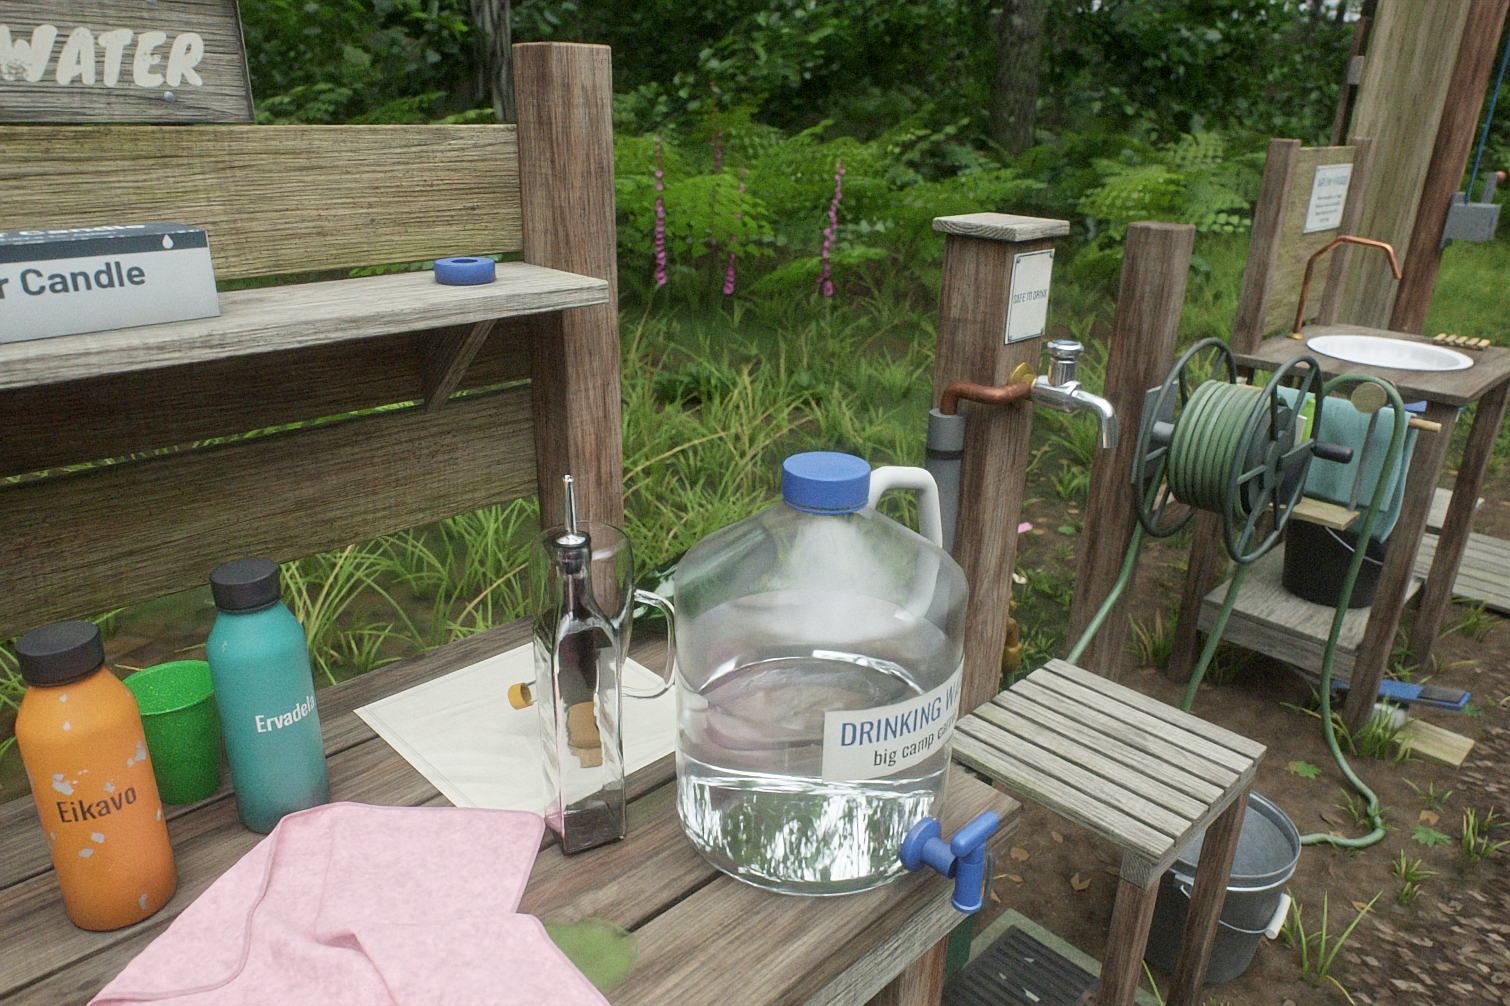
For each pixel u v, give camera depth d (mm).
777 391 4753
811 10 5433
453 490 1093
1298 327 2484
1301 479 1941
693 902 790
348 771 932
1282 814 1760
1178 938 1709
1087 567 2084
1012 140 11028
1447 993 1721
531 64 978
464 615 2654
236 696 798
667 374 4834
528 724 1006
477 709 1028
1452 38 3214
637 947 745
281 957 715
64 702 689
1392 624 2242
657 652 1144
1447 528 2570
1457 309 7244
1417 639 2683
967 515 1386
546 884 804
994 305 1275
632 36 13046
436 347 989
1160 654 2722
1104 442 1257
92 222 800
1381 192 3155
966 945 1567
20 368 664
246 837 847
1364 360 2498
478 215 1023
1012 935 1821
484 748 967
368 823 860
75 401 826
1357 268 3199
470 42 7787
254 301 841
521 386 1128
